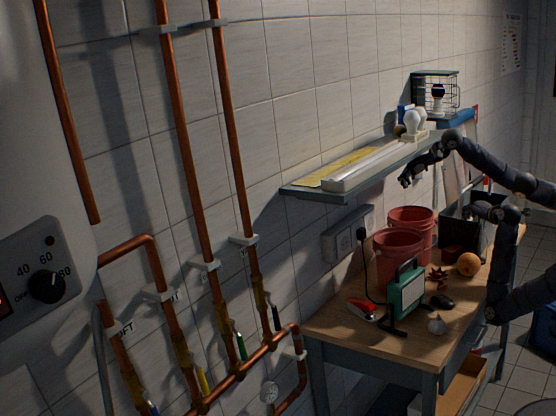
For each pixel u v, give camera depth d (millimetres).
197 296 1130
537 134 3943
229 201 1153
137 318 982
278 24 1136
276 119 1229
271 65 1157
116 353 884
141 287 975
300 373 1520
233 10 995
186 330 1121
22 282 407
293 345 1554
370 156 1455
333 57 1378
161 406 1094
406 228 1683
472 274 1746
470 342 1634
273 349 1335
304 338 1604
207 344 1196
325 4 1276
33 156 409
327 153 1477
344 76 1454
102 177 831
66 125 683
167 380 1097
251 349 1363
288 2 1143
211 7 875
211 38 966
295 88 1263
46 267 427
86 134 778
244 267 1260
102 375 867
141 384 1027
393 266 1594
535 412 2036
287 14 1153
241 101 1101
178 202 1012
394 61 1713
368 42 1526
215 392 1167
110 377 947
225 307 1130
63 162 469
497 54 2863
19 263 400
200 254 1096
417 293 1511
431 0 1868
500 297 1520
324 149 1457
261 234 1291
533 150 4031
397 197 2002
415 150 1565
